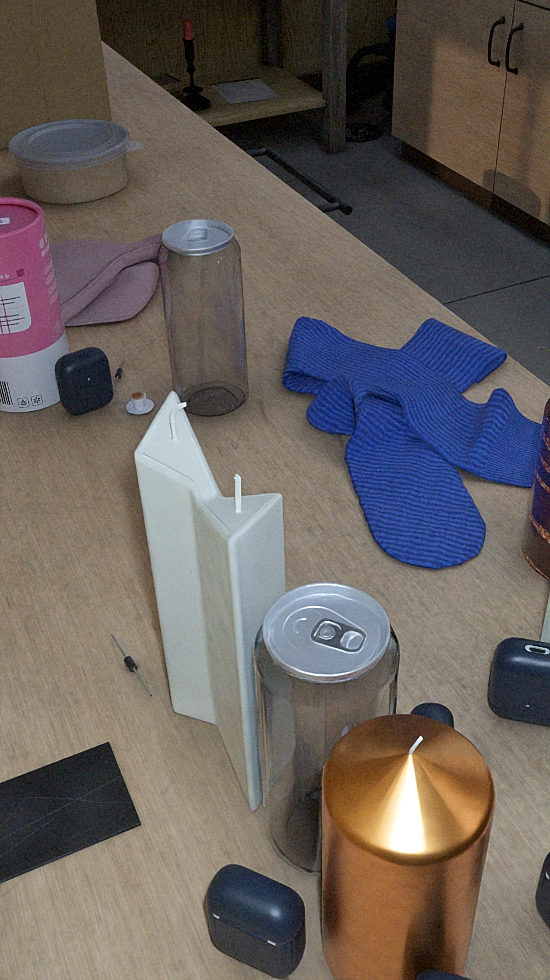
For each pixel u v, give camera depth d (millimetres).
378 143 3991
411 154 3805
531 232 3260
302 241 1107
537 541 659
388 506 725
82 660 623
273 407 844
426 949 409
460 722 575
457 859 371
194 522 477
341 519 724
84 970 469
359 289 1011
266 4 4054
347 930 419
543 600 651
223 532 419
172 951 475
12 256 765
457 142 3418
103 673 614
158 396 864
